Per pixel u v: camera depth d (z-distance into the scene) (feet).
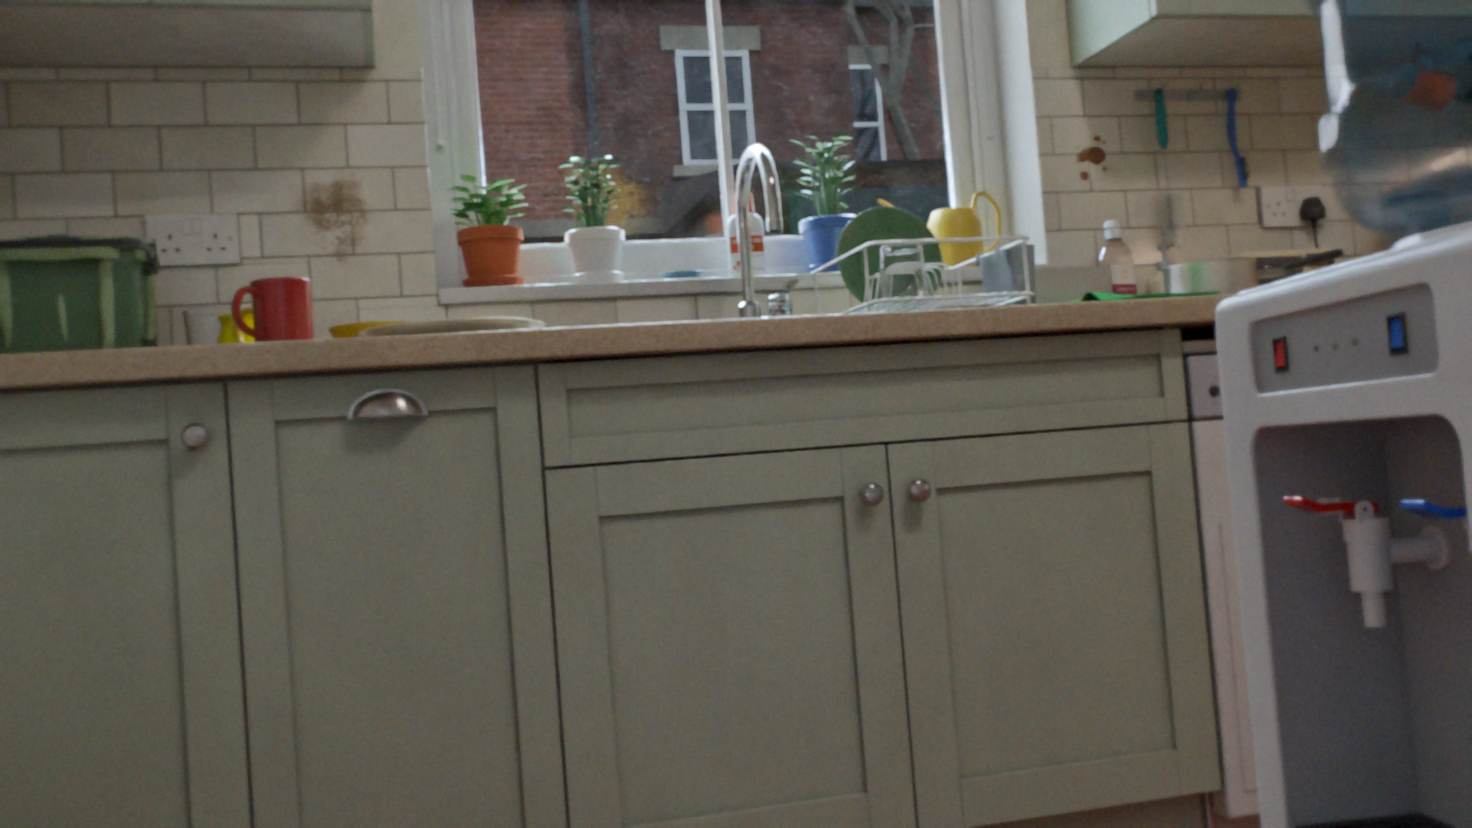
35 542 5.612
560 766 6.065
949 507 6.625
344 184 7.890
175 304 7.625
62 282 6.692
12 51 7.246
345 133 7.914
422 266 7.975
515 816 6.029
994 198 9.481
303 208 7.825
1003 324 6.579
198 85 7.720
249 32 7.220
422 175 8.003
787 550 6.409
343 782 5.858
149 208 7.620
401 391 5.977
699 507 6.289
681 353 6.359
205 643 5.727
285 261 7.785
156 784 5.675
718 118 9.136
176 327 7.620
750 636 6.341
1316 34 8.801
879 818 6.420
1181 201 9.259
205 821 5.689
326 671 5.866
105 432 5.677
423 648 5.971
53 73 7.537
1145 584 6.865
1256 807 6.921
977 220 8.965
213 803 5.701
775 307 8.027
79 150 7.548
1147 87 9.243
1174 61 9.172
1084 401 6.838
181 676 5.721
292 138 7.833
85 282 6.723
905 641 6.502
